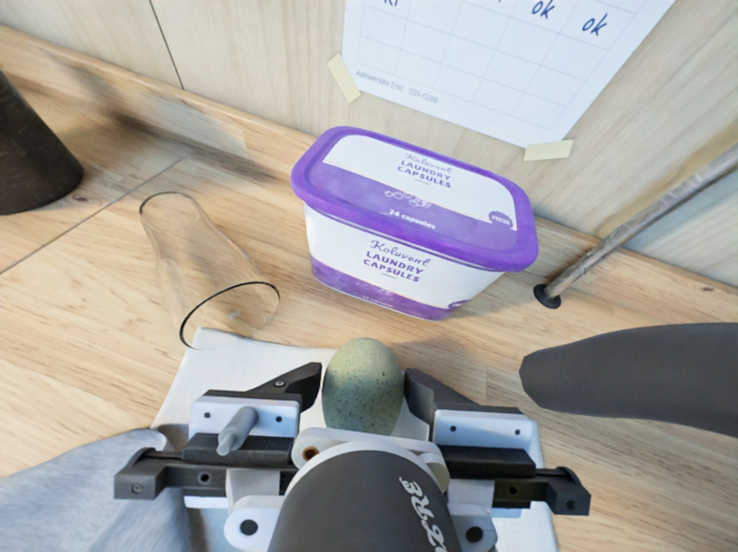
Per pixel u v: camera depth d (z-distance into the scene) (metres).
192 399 0.180
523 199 0.202
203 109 0.284
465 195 0.192
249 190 0.314
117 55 0.286
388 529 0.056
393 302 0.239
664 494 0.205
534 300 0.299
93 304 0.205
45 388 0.169
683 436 0.237
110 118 0.338
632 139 0.207
